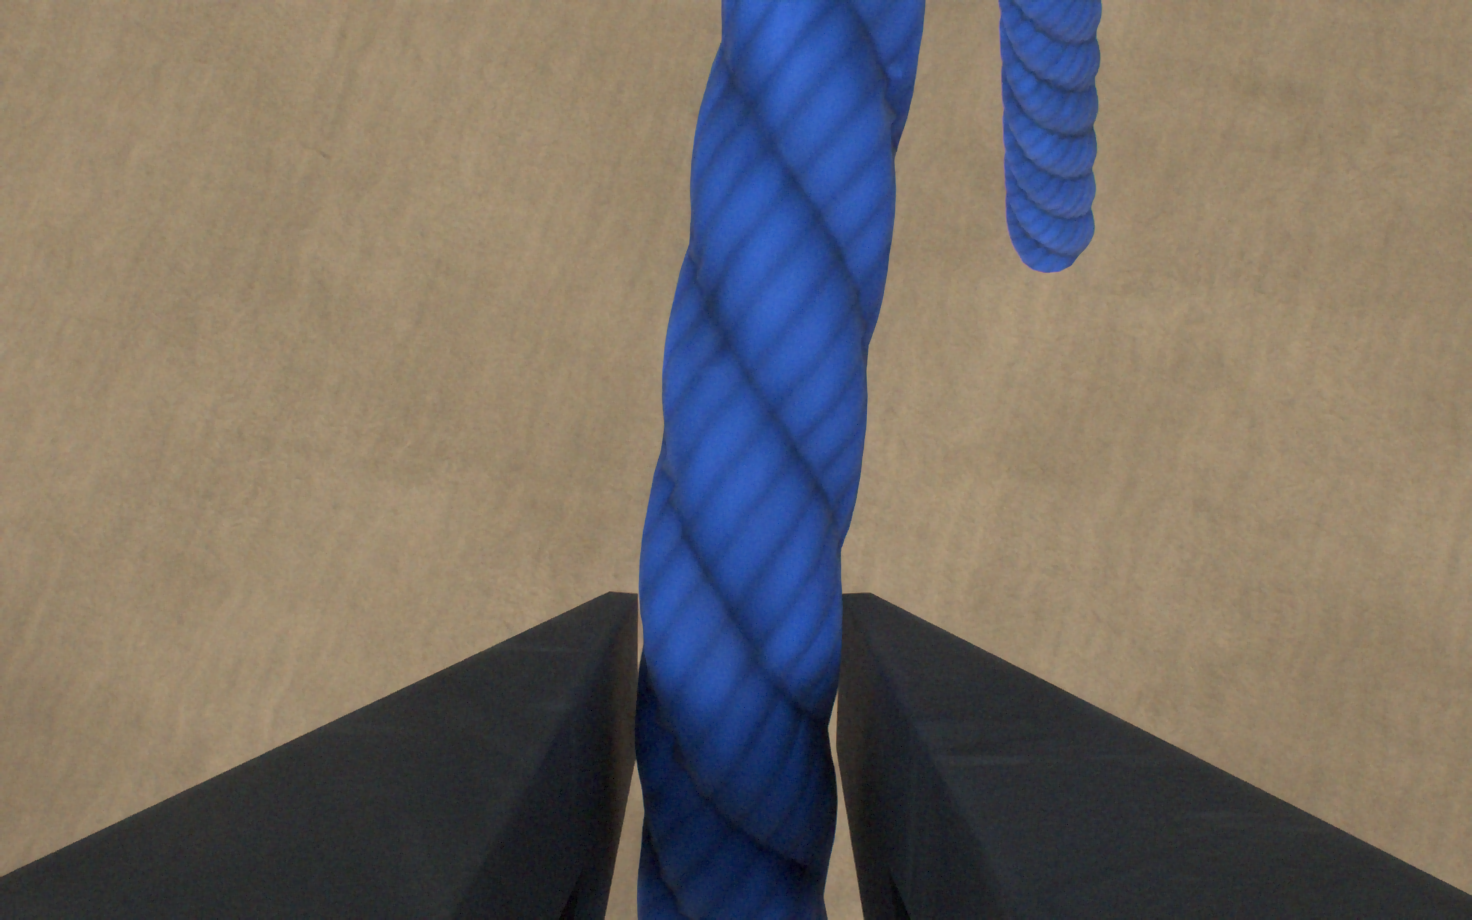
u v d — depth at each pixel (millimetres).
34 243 428
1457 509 386
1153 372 398
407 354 412
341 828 105
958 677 127
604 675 132
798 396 129
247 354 415
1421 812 372
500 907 107
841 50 129
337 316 416
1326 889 99
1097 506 392
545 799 116
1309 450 392
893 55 131
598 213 417
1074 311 403
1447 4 414
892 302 407
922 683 126
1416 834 371
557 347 410
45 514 411
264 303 418
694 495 130
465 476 404
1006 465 396
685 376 130
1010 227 319
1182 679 382
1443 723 376
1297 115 410
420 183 422
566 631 135
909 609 390
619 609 140
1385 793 373
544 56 428
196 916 96
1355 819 372
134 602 403
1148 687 382
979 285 406
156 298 421
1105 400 398
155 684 398
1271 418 394
